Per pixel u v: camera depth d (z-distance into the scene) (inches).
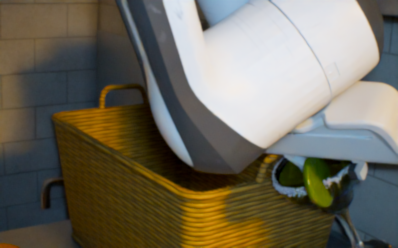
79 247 41.85
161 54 13.09
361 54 15.55
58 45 66.23
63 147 40.53
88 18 67.54
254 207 30.65
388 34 34.32
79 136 37.22
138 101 61.42
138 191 32.26
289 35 15.08
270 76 15.02
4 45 62.63
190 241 29.25
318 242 35.40
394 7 22.30
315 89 15.52
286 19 15.21
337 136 22.39
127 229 34.59
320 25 15.06
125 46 62.69
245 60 15.05
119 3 13.29
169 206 29.71
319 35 15.06
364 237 37.46
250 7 15.94
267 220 31.67
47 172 69.17
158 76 13.87
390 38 34.22
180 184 48.93
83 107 69.91
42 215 70.09
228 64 15.05
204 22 50.13
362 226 37.53
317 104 16.02
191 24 12.92
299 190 25.56
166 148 47.81
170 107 14.64
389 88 21.16
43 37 64.98
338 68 15.47
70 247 41.75
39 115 66.92
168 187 29.06
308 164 24.49
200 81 14.14
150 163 47.07
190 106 14.43
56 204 70.84
